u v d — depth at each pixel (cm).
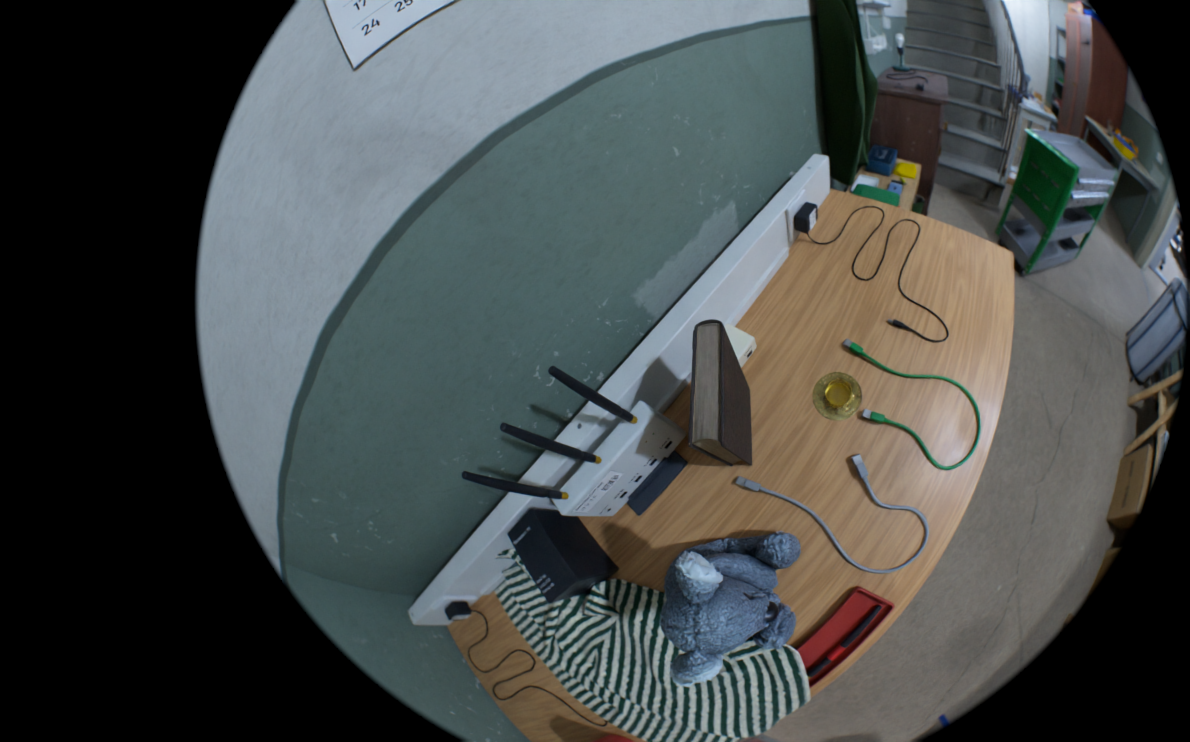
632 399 40.3
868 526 25.8
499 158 24.1
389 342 20.4
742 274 49.2
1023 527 34.5
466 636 19.4
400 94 12.9
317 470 10.7
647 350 41.8
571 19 21.0
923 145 92.9
